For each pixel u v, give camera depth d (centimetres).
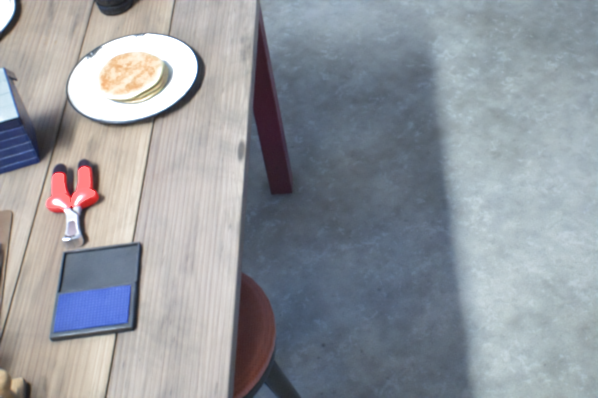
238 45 163.8
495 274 216.8
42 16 173.7
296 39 282.5
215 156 144.9
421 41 277.9
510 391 195.6
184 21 169.7
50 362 120.7
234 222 135.3
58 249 133.9
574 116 251.4
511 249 221.5
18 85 160.2
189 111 152.6
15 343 123.1
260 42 203.0
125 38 164.8
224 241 132.9
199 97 154.8
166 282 128.5
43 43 167.9
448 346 204.1
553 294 211.8
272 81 213.8
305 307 213.9
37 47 167.2
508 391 195.6
